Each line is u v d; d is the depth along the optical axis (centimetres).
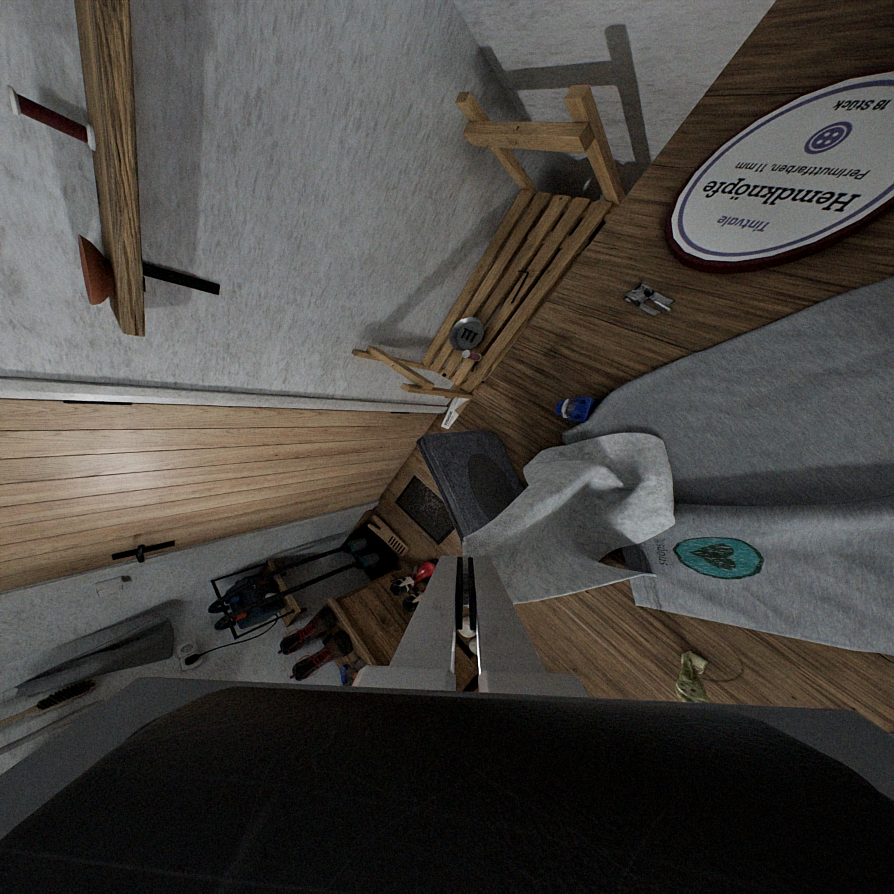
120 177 32.7
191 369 64.5
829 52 18.1
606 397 26.6
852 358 18.8
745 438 22.3
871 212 17.2
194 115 39.9
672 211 22.6
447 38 47.1
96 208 41.4
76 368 53.7
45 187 38.0
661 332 25.1
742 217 20.3
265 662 137.1
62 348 50.7
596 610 31.8
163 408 67.9
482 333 82.2
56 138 35.9
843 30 17.7
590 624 32.4
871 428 18.7
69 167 37.9
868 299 18.1
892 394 18.1
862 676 20.7
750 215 20.1
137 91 36.4
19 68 31.8
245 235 52.3
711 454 23.7
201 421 75.6
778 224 19.4
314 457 112.7
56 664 112.3
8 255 40.5
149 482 81.2
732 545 23.4
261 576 141.4
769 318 21.1
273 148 46.1
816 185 18.2
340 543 202.1
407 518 165.3
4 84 32.0
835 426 19.6
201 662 128.6
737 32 34.0
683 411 24.4
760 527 20.6
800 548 21.3
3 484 62.1
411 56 46.5
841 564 20.2
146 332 55.2
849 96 17.1
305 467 114.5
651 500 23.6
